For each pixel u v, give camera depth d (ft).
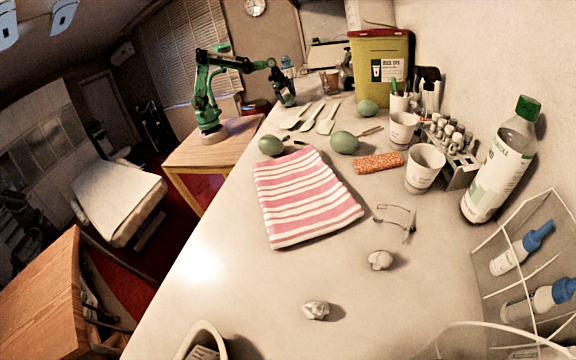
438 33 0.925
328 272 0.611
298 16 5.247
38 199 2.863
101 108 9.028
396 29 1.336
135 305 1.987
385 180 0.997
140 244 3.614
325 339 0.327
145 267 3.119
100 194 2.932
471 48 0.591
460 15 0.582
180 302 0.518
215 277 0.665
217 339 0.311
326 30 5.261
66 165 4.960
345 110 2.052
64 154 4.914
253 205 1.098
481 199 0.407
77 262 0.645
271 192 1.119
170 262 3.358
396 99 1.455
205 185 6.194
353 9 2.073
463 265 0.329
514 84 0.300
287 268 0.676
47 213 3.163
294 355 0.284
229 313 0.485
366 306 0.409
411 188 0.818
